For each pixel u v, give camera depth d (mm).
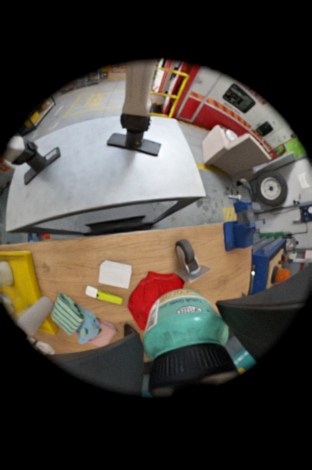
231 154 1063
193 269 263
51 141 223
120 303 266
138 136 245
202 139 1616
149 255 313
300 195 653
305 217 607
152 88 1623
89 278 267
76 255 265
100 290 268
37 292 191
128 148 292
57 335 190
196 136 1587
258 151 729
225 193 1571
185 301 50
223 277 372
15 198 179
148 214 1091
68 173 245
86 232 941
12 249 184
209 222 1428
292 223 901
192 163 342
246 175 1278
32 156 148
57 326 202
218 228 379
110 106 1247
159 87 1366
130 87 80
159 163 312
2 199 628
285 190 840
